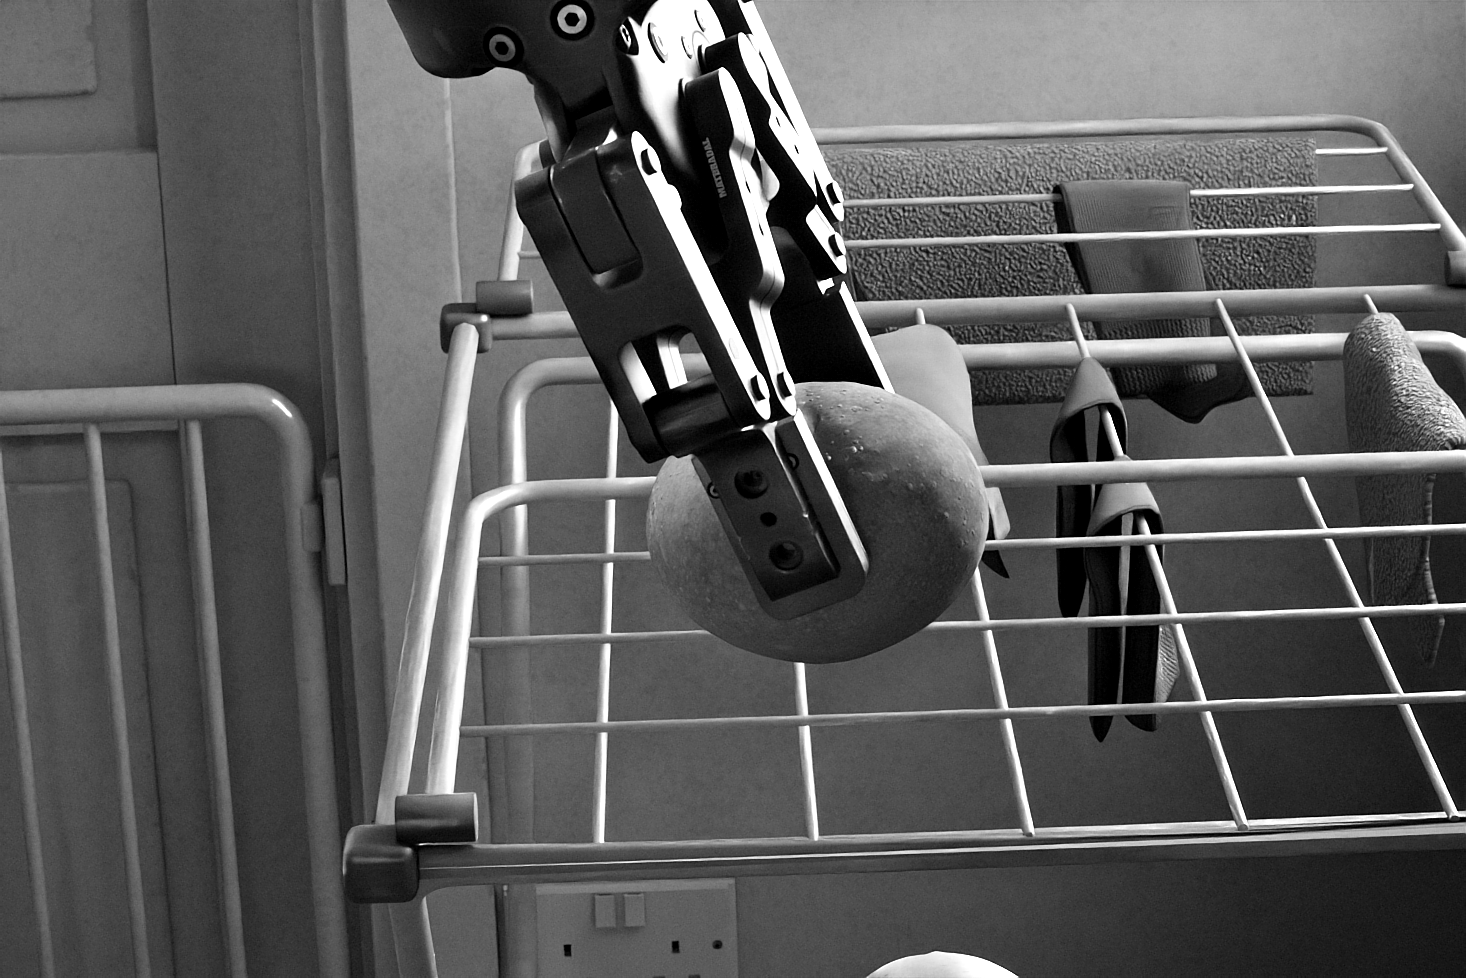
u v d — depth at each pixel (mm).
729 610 753
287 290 2339
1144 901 2395
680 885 2377
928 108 2220
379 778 2357
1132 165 2111
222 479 2380
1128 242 2047
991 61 2211
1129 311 1912
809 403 764
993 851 1331
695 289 690
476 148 2223
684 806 2367
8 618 2335
